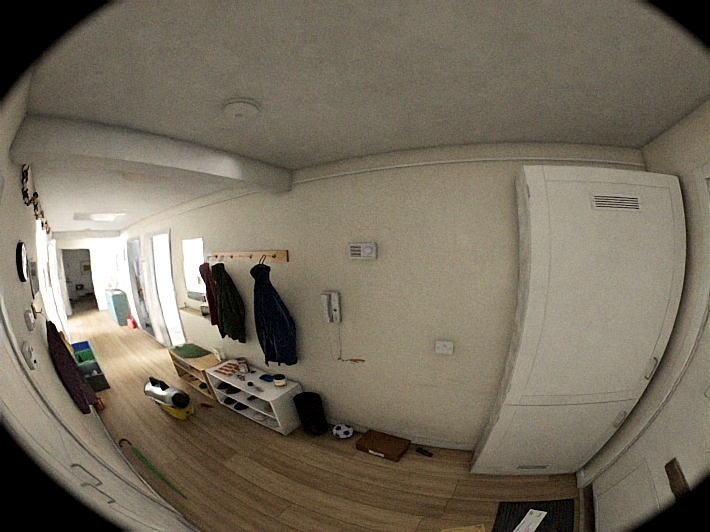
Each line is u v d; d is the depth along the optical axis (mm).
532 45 291
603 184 629
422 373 1266
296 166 1376
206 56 306
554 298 746
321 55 403
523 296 874
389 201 1242
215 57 322
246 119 660
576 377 709
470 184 1084
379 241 1285
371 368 1385
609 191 624
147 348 2552
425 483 877
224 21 195
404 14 248
